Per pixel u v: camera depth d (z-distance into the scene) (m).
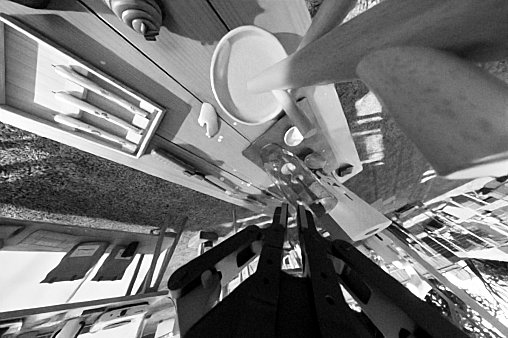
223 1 0.169
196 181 0.351
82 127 0.201
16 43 0.148
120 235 1.076
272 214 0.586
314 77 0.066
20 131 0.718
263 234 0.090
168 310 5.060
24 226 0.793
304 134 0.106
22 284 0.907
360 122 1.316
